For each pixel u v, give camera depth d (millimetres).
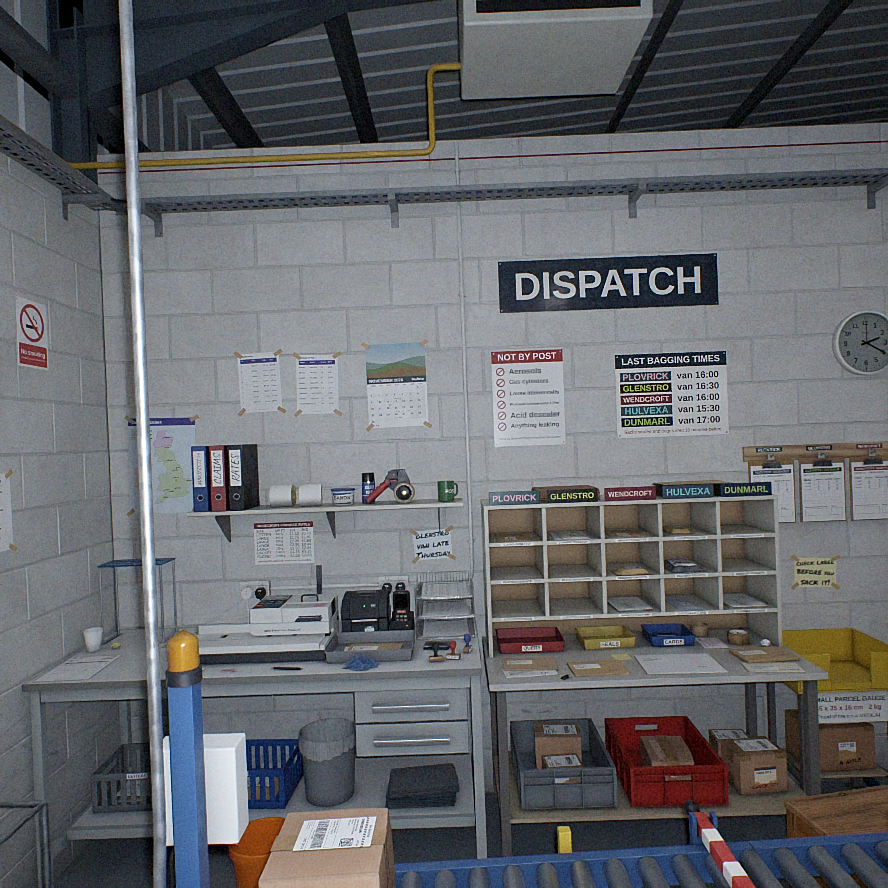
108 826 2786
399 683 2616
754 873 1454
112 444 3344
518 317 3325
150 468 1029
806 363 3318
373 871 1196
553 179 3317
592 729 3138
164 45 3263
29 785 2640
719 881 1444
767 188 3273
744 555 3309
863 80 5770
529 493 2991
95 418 3231
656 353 3319
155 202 3156
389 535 3339
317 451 3337
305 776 2912
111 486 3346
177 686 1041
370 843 1278
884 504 3283
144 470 1022
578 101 5488
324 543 3342
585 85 2964
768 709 3274
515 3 2494
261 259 3330
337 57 4175
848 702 2964
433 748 2633
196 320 3335
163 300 3335
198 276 3333
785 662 2796
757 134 3309
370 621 3031
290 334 3333
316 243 3328
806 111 6253
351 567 3342
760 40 4946
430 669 2585
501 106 5406
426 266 3325
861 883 2030
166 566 3348
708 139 3311
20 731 2598
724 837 2909
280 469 3339
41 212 2859
